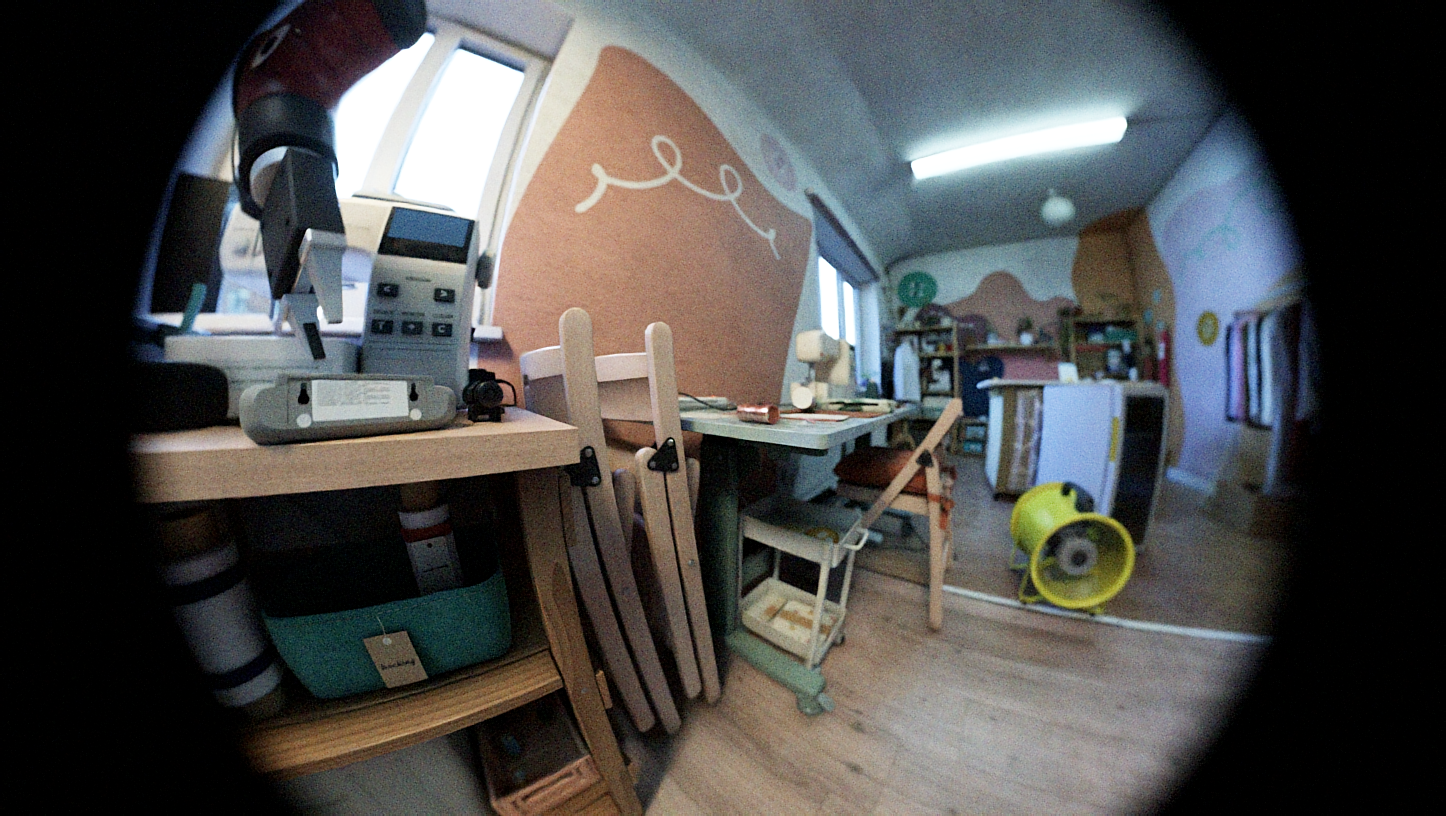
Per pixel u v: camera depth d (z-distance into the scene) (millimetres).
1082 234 1911
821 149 1741
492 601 199
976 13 540
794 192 1646
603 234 766
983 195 1986
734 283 1219
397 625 131
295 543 231
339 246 90
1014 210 2031
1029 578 760
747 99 1264
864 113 1456
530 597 309
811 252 1802
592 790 245
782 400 1533
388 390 123
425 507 199
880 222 2707
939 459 954
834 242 2402
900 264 3749
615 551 357
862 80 1190
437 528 203
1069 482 676
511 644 215
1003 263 2718
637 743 394
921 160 1790
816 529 659
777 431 366
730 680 589
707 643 490
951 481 968
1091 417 778
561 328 305
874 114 1450
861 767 320
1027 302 2567
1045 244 2280
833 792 280
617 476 386
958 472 2377
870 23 796
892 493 813
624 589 362
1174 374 1106
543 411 391
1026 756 216
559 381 351
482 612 188
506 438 164
